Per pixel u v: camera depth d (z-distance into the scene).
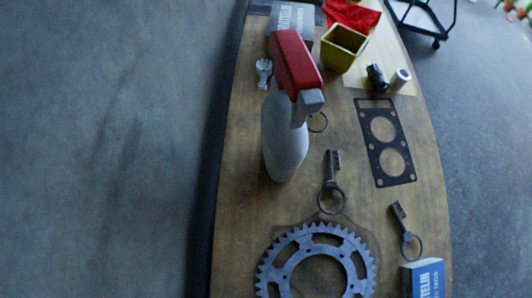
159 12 0.218
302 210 0.366
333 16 0.558
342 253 0.333
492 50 1.038
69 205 0.116
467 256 0.551
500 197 0.634
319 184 0.384
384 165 0.401
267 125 0.250
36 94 0.085
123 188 0.188
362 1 0.626
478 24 1.163
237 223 0.354
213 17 0.438
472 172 0.675
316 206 0.369
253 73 0.474
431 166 0.403
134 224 0.204
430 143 0.424
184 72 0.327
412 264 0.314
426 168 0.401
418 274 0.286
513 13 1.538
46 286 0.081
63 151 0.112
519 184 0.656
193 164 0.405
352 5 0.561
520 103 0.861
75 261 0.113
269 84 0.464
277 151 0.252
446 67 0.891
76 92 0.120
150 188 0.243
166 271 0.272
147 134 0.233
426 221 0.359
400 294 0.307
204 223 0.483
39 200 0.089
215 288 0.310
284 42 0.160
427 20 0.919
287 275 0.319
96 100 0.143
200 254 0.445
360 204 0.372
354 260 0.333
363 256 0.331
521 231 0.570
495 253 0.545
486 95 0.846
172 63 0.279
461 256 0.553
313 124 0.430
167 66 0.266
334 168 0.388
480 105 0.813
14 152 0.072
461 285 0.512
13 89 0.068
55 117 0.103
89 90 0.134
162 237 0.270
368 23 0.526
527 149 0.733
